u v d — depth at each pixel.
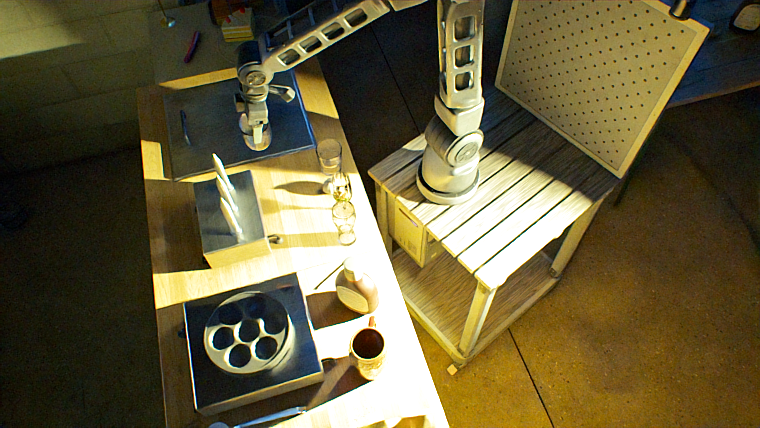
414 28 3.442
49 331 2.382
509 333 2.351
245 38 2.082
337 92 3.146
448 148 1.508
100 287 2.494
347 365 1.361
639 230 2.622
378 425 1.274
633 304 2.416
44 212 2.721
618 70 1.522
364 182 2.797
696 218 2.654
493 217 1.675
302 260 1.523
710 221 2.644
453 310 2.239
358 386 1.333
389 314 1.433
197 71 2.127
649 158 2.858
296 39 1.161
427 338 2.344
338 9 1.141
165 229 1.584
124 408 2.201
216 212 1.511
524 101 1.902
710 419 2.150
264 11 2.315
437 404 1.307
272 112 1.816
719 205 2.693
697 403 2.184
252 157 1.713
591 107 1.676
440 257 2.372
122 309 2.434
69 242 2.625
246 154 1.720
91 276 2.525
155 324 2.394
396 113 3.052
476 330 1.888
